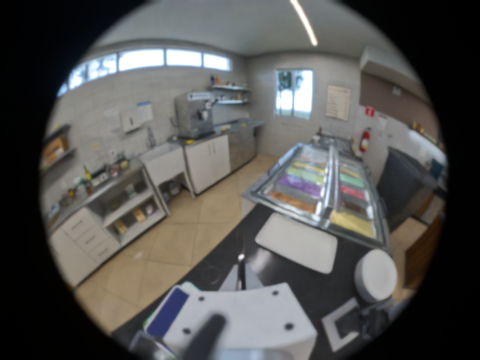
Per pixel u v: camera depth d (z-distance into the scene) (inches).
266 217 21.68
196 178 72.82
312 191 31.06
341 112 72.93
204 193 84.16
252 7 19.89
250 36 49.18
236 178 98.60
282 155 128.27
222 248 16.91
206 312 2.43
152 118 57.81
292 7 16.02
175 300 9.70
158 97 54.90
